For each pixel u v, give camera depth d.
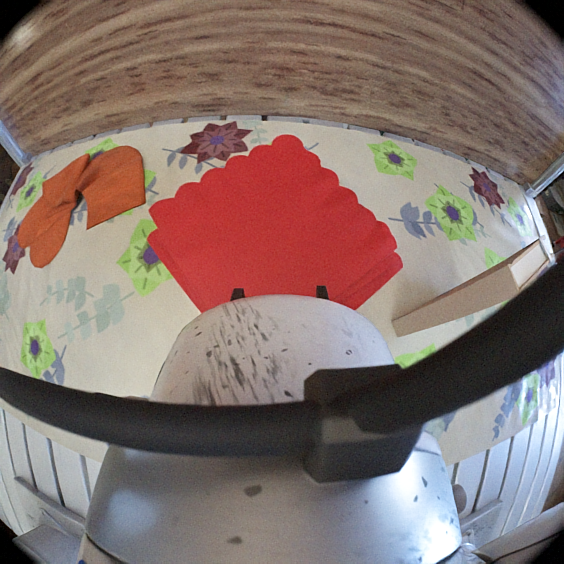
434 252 0.253
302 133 0.292
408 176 0.285
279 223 0.218
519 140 0.238
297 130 0.294
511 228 0.284
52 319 0.198
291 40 0.189
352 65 0.215
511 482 0.164
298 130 0.294
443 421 0.197
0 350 0.173
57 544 0.068
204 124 0.290
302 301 0.073
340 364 0.054
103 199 0.243
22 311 0.195
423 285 0.239
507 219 0.289
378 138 0.303
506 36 0.088
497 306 0.240
